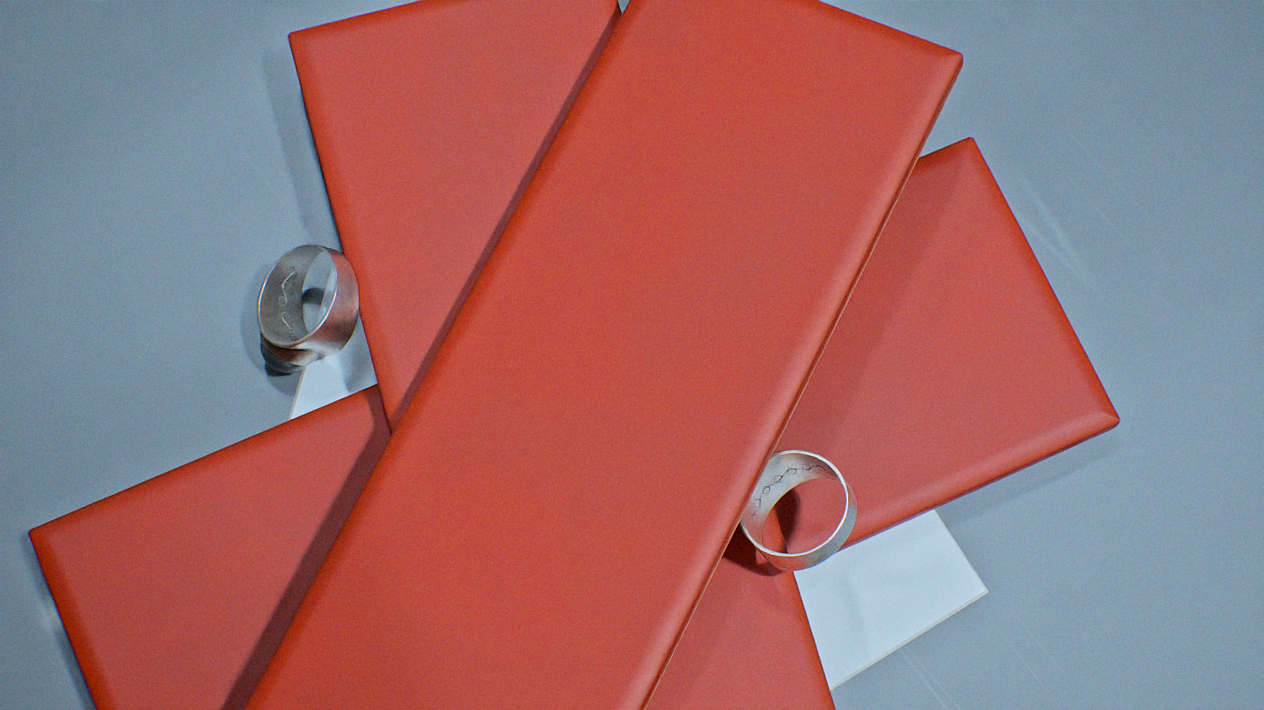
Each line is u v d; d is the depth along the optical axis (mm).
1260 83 527
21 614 484
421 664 455
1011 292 502
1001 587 493
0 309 503
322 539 482
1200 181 520
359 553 465
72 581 478
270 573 479
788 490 478
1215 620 492
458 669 454
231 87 519
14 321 502
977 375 496
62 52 520
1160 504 499
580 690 450
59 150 513
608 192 486
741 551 476
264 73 520
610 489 463
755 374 468
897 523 489
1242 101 526
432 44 505
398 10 507
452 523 465
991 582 493
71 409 497
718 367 469
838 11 495
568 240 483
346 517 483
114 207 510
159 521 482
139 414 497
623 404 469
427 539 464
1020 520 497
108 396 498
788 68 491
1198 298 512
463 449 470
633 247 481
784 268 475
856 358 496
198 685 472
